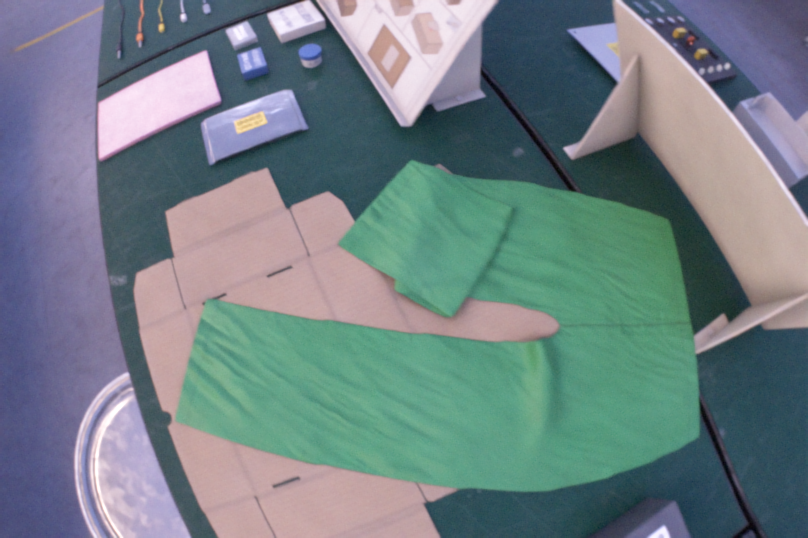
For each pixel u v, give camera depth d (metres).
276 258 0.617
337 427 0.531
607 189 0.671
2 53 2.034
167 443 0.518
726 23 2.159
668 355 0.567
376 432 0.529
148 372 0.554
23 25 2.150
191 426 0.525
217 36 0.811
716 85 0.794
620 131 0.669
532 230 0.635
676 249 0.630
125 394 0.661
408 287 0.591
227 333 0.573
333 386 0.550
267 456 0.516
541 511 0.494
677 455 0.513
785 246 0.379
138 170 0.681
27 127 1.750
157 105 0.725
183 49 0.800
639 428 0.529
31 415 1.214
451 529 0.487
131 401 0.656
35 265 1.445
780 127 0.740
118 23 0.868
